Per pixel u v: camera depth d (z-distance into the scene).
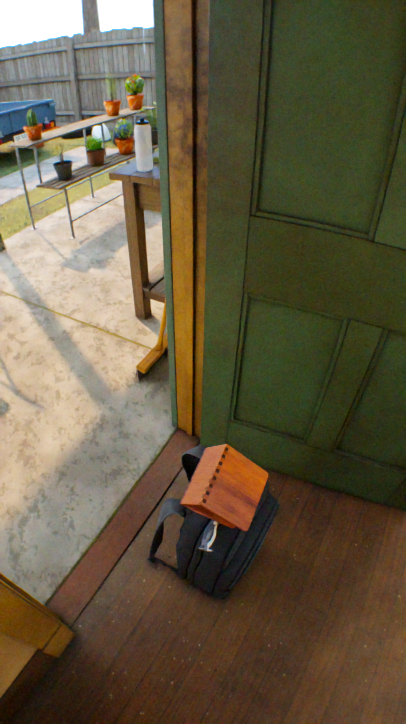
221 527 0.939
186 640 1.082
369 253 0.824
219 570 0.959
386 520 1.346
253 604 1.160
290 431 1.347
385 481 1.293
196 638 1.086
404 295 0.848
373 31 0.543
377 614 1.098
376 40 0.551
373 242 0.804
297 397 1.228
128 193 1.756
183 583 1.221
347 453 1.291
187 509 0.976
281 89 0.684
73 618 1.125
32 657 0.916
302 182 0.797
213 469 0.917
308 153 0.750
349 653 1.017
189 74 0.753
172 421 1.690
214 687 0.973
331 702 0.914
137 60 5.367
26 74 6.440
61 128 3.041
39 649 0.921
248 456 1.529
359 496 1.411
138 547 1.317
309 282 0.940
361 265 0.851
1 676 0.800
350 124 0.675
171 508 0.979
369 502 1.407
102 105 6.200
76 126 3.058
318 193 0.798
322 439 1.289
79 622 1.119
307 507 1.411
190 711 0.923
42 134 2.900
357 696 0.918
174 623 1.122
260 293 1.023
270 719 0.895
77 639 1.078
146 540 1.337
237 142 0.785
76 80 6.014
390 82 0.590
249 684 0.975
